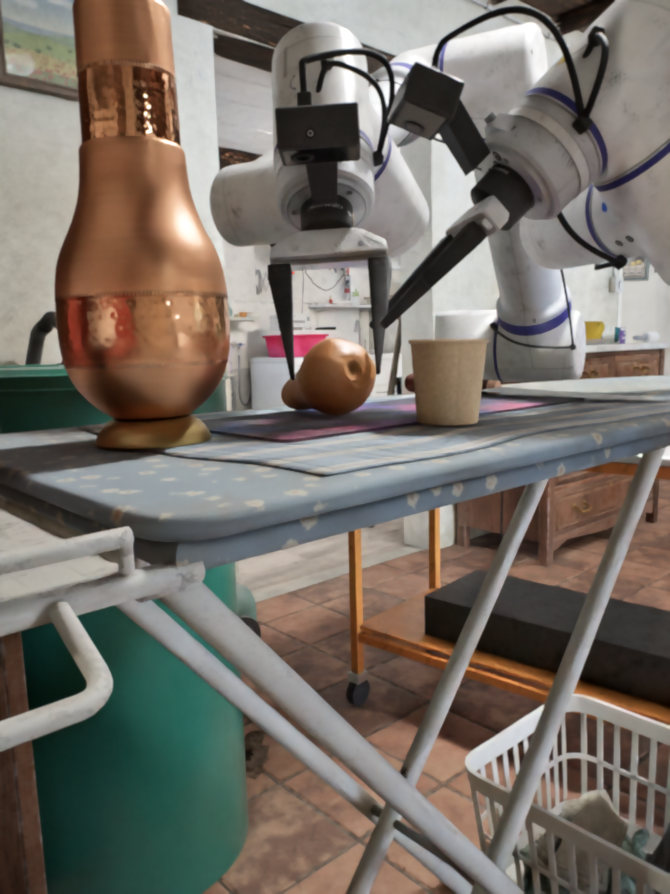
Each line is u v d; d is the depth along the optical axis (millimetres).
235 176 862
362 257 659
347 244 657
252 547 308
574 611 1621
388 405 711
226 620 393
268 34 2341
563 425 529
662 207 644
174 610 378
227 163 3740
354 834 1377
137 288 430
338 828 1396
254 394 4905
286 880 1262
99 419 1047
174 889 1199
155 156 445
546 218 654
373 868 755
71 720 214
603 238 725
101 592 262
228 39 2302
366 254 660
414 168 3021
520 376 1624
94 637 1092
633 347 3196
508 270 1437
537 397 759
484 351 537
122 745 1127
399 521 3749
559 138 595
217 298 466
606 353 3095
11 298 1905
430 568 2091
